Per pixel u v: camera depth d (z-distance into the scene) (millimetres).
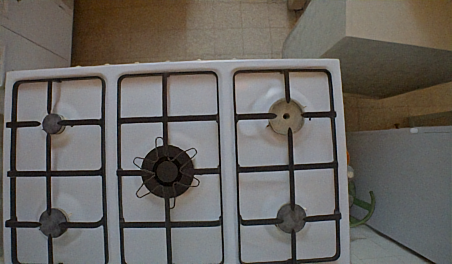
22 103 504
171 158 484
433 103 1430
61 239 475
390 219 856
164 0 1463
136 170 460
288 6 1467
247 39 1448
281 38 1451
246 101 508
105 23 1450
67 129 492
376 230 971
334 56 869
